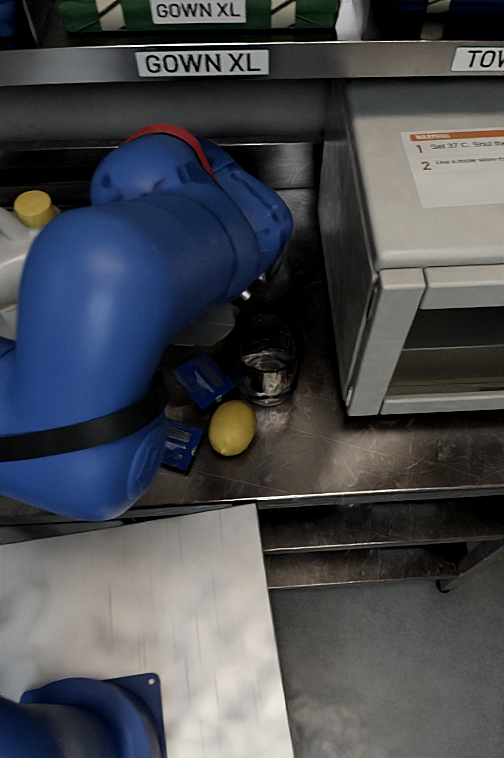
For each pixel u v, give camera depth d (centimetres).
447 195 54.3
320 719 133.7
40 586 60.4
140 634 58.4
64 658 57.0
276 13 49.8
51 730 33.8
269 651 58.0
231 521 64.5
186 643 58.2
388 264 51.4
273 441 73.1
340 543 101.0
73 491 29.1
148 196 35.2
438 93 62.1
